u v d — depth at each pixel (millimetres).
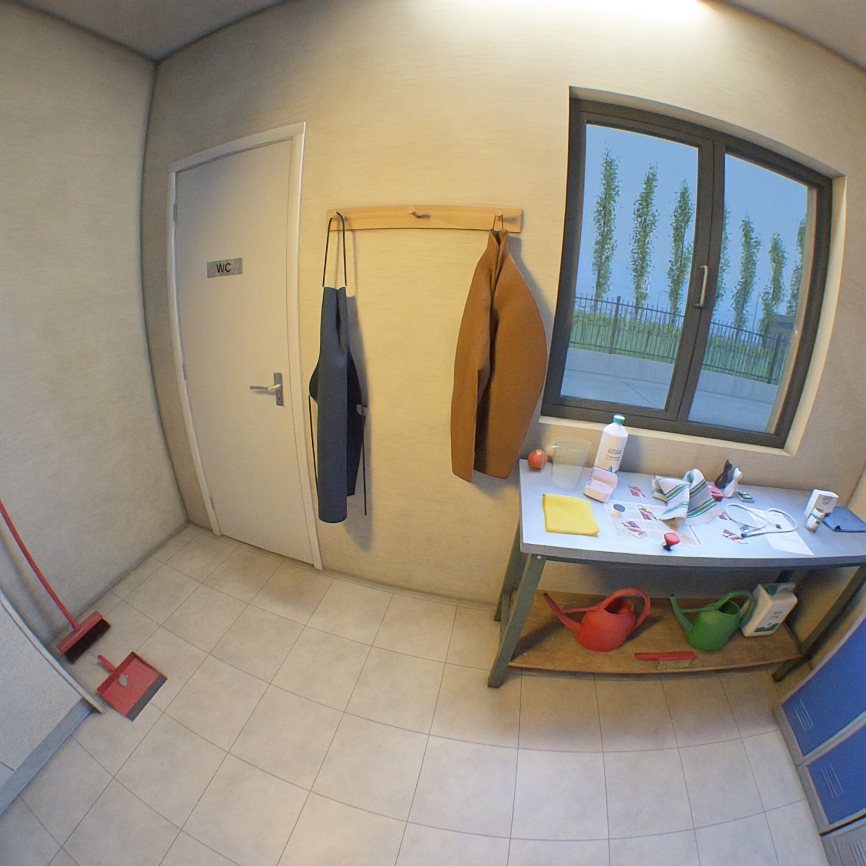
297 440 1435
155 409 1589
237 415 1485
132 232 1211
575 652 1074
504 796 719
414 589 1618
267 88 924
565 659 1049
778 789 456
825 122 505
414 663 1236
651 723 894
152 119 1025
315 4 749
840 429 882
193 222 1193
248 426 1492
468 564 1486
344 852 523
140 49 756
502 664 1063
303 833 558
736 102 618
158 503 1644
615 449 1011
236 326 1324
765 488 1033
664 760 738
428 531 1463
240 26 808
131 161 1052
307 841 537
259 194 1102
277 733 871
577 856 492
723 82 601
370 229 1077
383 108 907
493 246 929
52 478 991
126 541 1406
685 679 1045
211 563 1616
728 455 1061
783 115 569
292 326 1252
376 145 963
